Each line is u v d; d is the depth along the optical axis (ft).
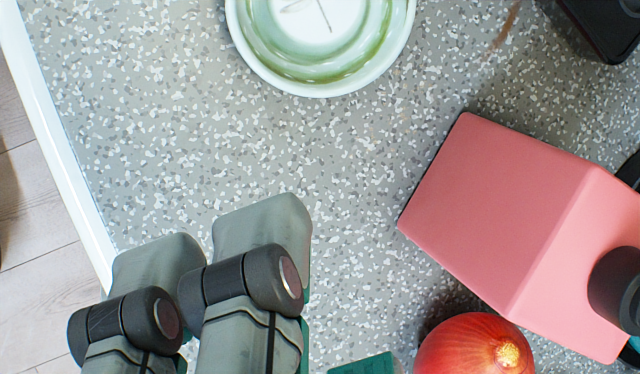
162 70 1.161
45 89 1.260
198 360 0.400
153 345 0.449
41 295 4.029
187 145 1.205
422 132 1.365
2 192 3.816
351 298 1.390
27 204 3.888
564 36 1.416
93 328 0.454
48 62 1.086
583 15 1.332
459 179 1.273
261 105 1.238
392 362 0.640
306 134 1.281
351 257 1.369
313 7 1.202
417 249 1.419
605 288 0.987
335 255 1.356
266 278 0.435
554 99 1.459
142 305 0.451
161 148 1.189
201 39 1.174
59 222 3.984
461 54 1.358
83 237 1.359
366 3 1.233
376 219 1.371
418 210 1.333
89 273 4.117
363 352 1.429
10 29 1.211
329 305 1.376
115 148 1.160
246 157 1.249
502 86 1.407
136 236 1.206
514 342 1.284
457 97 1.375
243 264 0.448
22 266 3.949
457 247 1.185
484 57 1.377
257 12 1.164
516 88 1.420
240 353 0.394
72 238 4.034
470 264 1.136
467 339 1.301
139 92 1.154
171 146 1.195
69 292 4.093
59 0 1.071
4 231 3.866
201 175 1.226
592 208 1.021
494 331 1.303
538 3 1.375
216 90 1.203
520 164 1.154
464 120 1.351
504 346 1.266
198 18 1.164
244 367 0.387
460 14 1.338
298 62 1.207
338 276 1.369
